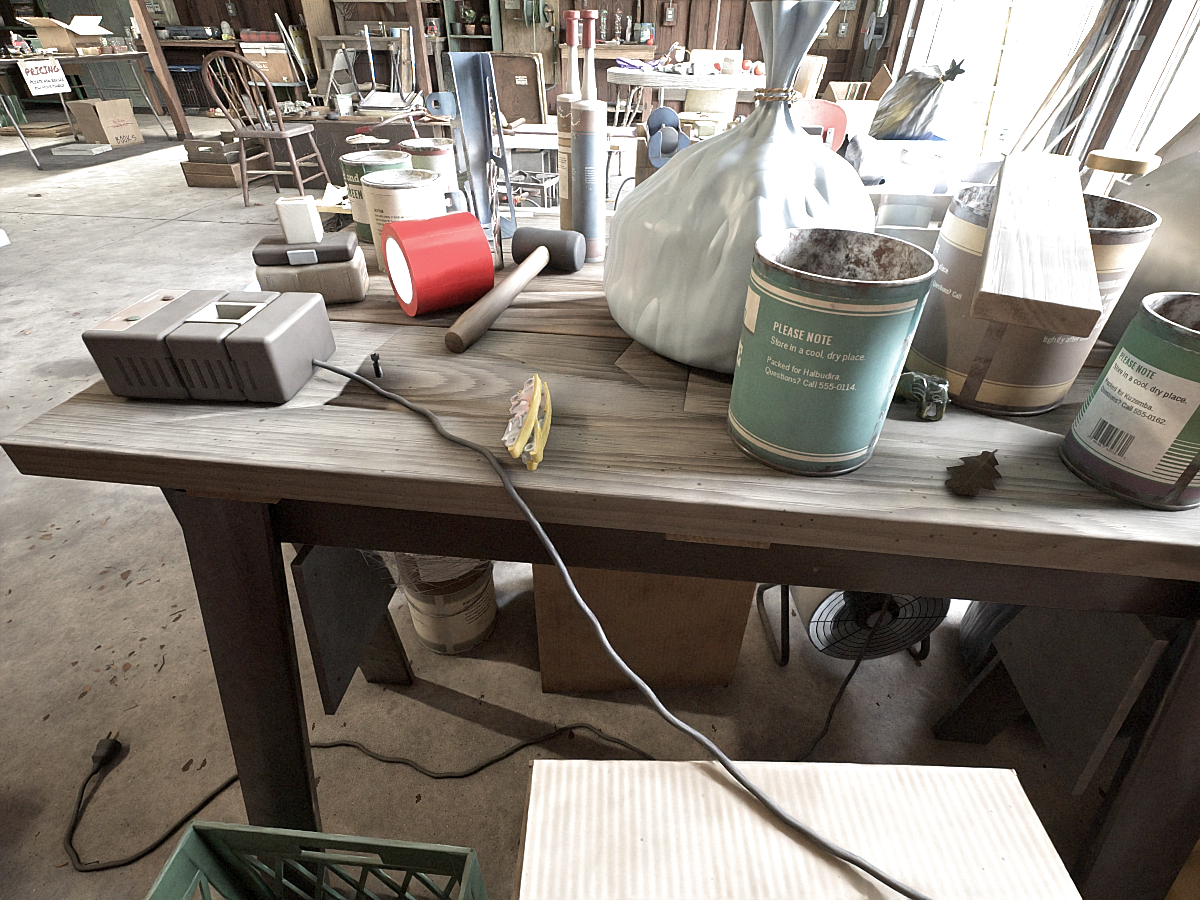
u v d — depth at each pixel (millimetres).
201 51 7539
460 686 1118
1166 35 2395
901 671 1154
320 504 581
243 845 693
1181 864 635
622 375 625
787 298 421
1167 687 553
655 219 595
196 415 553
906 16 4890
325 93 5448
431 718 1066
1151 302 457
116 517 1484
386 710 1077
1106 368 471
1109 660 590
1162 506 457
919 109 2555
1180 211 557
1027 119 5496
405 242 670
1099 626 606
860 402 447
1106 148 2639
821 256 507
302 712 695
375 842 657
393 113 4141
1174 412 423
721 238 554
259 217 3725
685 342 598
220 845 694
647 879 377
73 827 913
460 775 980
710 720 1068
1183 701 546
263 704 673
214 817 930
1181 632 537
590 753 1018
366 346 674
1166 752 573
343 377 615
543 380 614
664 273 602
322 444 518
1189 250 549
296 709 679
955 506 460
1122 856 639
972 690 914
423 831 917
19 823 920
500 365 640
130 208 3866
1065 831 927
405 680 1098
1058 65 5224
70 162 5052
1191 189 556
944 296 558
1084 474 486
